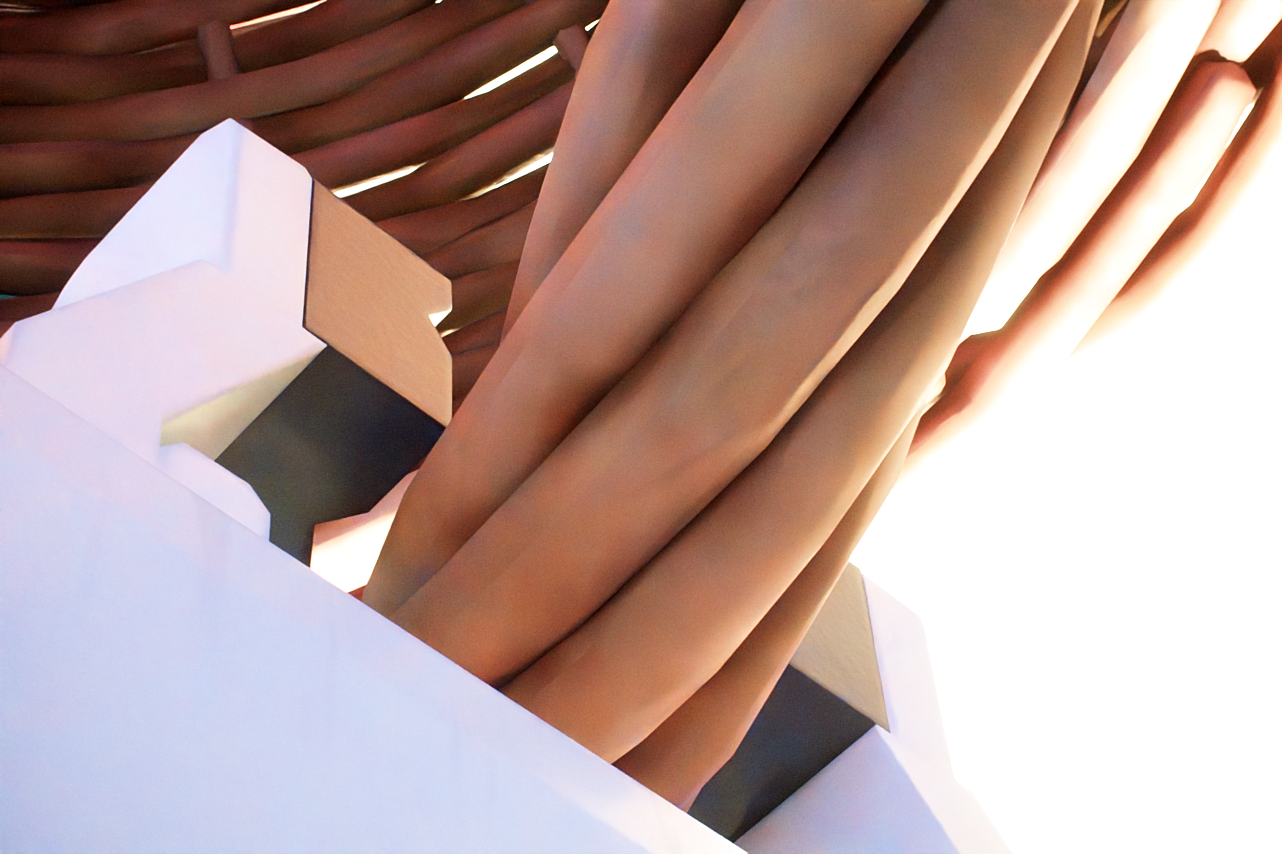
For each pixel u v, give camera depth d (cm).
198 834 10.3
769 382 13.3
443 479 14.6
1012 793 62.7
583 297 13.5
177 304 14.3
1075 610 62.0
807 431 13.7
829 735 16.8
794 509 13.8
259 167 16.0
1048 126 13.4
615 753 14.7
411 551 15.2
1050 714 62.4
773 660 14.8
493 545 14.3
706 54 13.2
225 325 14.5
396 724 11.6
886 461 14.4
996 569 62.2
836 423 13.7
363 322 15.7
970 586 62.4
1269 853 61.9
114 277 16.3
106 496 11.2
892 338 13.5
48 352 13.1
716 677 14.7
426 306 16.3
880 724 16.8
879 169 12.8
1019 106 13.3
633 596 14.2
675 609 14.1
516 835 11.7
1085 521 61.8
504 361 14.0
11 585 10.5
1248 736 61.7
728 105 12.8
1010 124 13.3
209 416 14.3
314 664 11.5
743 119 12.8
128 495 11.4
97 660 10.6
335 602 12.0
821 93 12.7
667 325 13.6
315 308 15.4
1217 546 61.4
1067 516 61.9
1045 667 62.3
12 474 10.9
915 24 12.8
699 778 15.1
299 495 15.8
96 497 11.2
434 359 16.0
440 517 14.8
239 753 10.8
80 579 10.8
